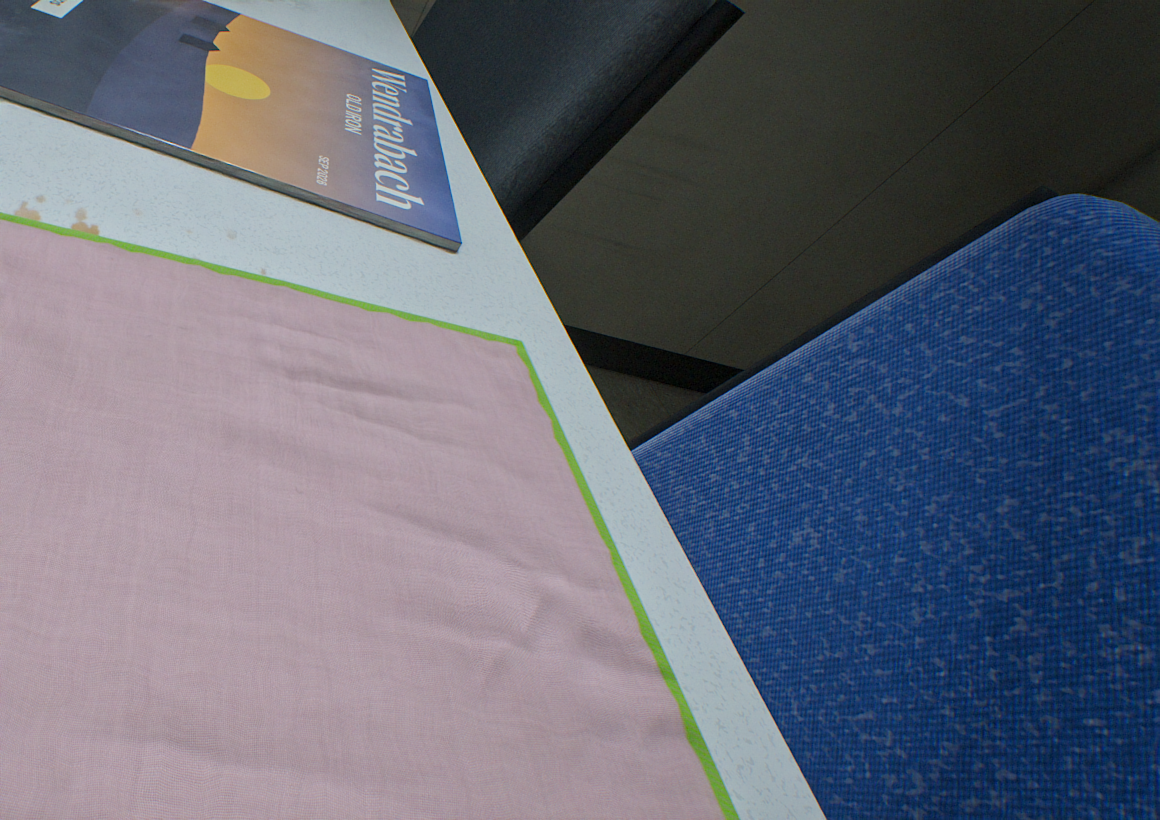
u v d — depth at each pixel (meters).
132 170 0.249
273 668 0.129
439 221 0.276
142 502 0.148
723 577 0.313
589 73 0.539
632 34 0.510
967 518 0.242
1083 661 0.207
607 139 0.542
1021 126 1.146
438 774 0.123
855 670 0.257
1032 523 0.227
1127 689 0.198
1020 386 0.241
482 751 0.129
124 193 0.236
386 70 0.401
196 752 0.115
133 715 0.117
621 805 0.129
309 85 0.348
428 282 0.249
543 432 0.203
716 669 0.159
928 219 1.287
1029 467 0.232
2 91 0.260
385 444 0.181
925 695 0.237
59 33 0.309
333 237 0.254
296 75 0.353
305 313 0.213
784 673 0.278
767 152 1.205
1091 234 0.237
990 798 0.215
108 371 0.173
